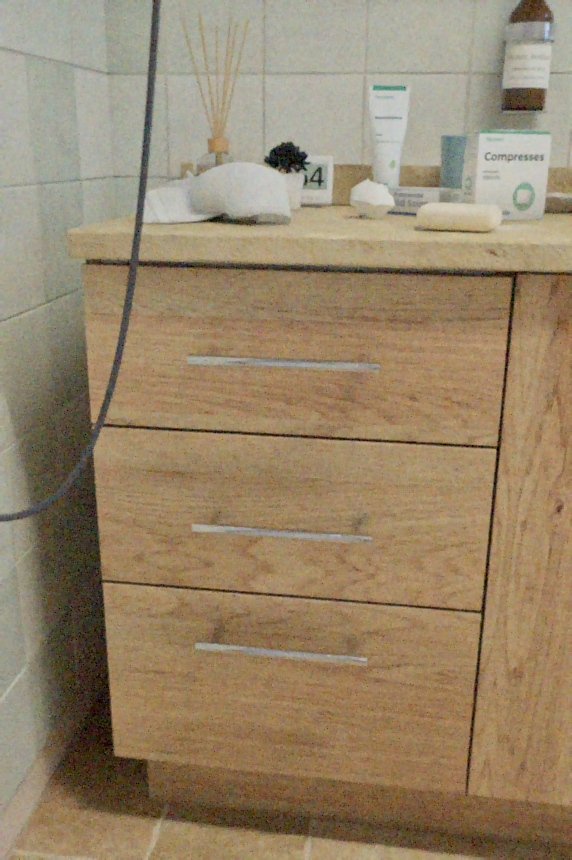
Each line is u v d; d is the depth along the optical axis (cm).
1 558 101.2
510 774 102.2
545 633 95.6
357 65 122.2
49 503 68.6
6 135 96.8
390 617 97.8
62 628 121.4
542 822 110.9
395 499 93.0
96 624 135.4
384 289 86.0
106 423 95.2
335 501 94.2
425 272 86.2
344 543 91.0
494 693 99.0
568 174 120.9
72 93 114.6
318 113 125.0
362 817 114.9
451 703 100.2
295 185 114.3
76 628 126.9
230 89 125.7
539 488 90.3
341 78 123.0
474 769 102.7
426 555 94.6
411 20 119.4
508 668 97.7
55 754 124.3
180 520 97.7
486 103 121.3
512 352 86.1
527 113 115.3
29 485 107.9
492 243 81.1
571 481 89.5
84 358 124.1
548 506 90.8
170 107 127.8
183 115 127.9
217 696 104.7
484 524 92.5
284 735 105.2
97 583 134.8
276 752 106.1
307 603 98.8
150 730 107.9
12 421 102.1
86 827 114.4
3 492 100.8
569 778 101.2
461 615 96.4
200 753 107.9
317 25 121.3
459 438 89.8
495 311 85.1
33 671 112.2
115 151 131.1
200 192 95.5
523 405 87.7
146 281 89.3
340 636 99.5
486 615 95.9
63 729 126.9
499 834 112.5
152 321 90.6
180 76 126.2
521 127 121.6
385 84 122.4
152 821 115.6
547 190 122.0
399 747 103.3
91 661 134.1
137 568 100.6
